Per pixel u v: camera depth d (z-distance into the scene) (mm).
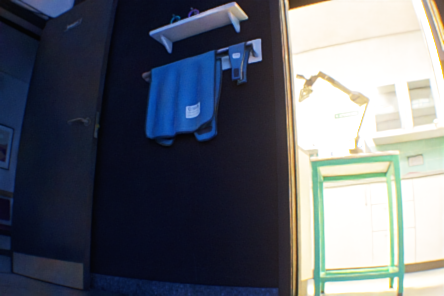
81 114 2317
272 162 1830
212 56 2028
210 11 2077
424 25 2037
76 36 2588
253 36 2069
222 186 1936
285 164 1780
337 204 3541
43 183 2350
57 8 3033
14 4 2593
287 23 2029
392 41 4209
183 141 2132
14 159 5233
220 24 2181
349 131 4254
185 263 1933
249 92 1992
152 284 1991
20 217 2408
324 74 2234
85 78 2393
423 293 1598
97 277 2209
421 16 2077
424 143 3761
